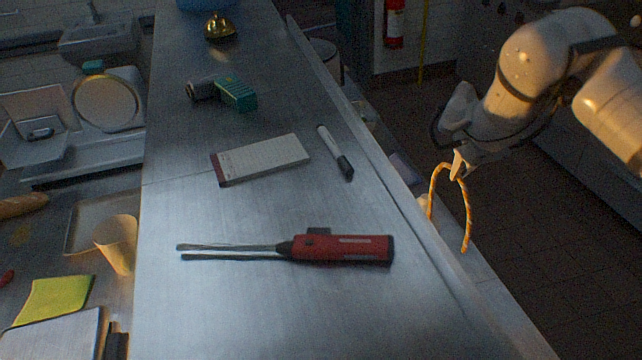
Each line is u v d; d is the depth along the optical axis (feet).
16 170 5.236
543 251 7.440
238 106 2.507
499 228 7.911
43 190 4.894
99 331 3.004
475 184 8.880
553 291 6.821
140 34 9.634
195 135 2.406
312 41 5.815
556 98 1.656
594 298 6.679
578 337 6.212
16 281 3.891
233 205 1.936
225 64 3.110
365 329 1.424
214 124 2.483
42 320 3.094
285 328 1.446
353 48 11.999
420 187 4.499
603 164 7.377
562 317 6.469
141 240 1.807
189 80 2.948
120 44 8.624
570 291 6.801
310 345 1.393
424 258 1.634
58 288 3.733
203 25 3.771
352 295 1.528
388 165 1.925
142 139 5.275
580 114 1.428
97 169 4.970
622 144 1.329
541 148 9.655
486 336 1.331
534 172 9.044
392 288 1.540
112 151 5.117
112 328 3.276
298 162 2.131
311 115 2.486
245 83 2.856
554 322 6.415
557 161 8.606
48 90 4.815
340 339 1.402
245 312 1.504
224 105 2.647
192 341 1.432
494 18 9.501
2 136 4.627
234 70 3.022
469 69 10.936
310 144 2.263
